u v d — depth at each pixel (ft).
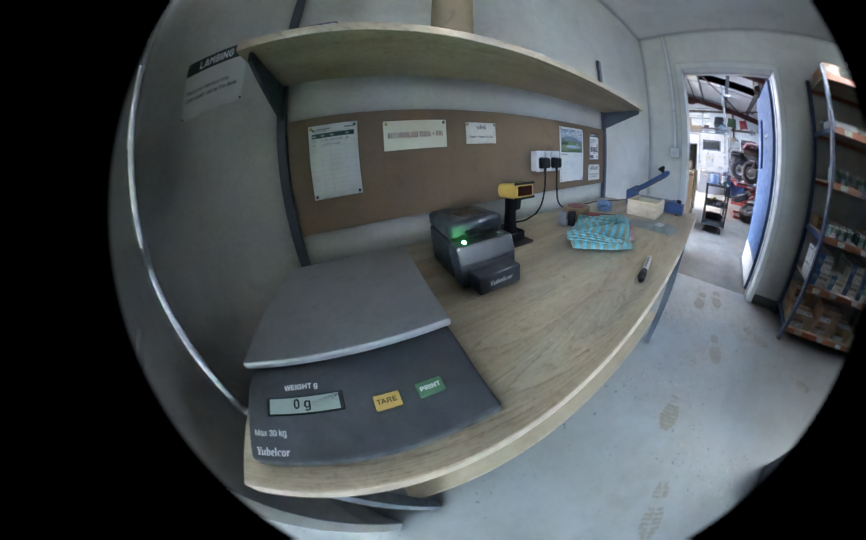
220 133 0.816
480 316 1.130
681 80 4.044
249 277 1.201
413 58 1.409
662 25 3.412
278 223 1.387
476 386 0.589
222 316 0.912
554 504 0.804
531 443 1.503
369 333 0.697
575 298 1.218
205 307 0.746
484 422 0.520
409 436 0.382
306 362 0.492
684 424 1.275
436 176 2.178
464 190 2.388
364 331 0.704
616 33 3.821
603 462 1.282
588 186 3.823
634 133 4.803
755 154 7.439
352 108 1.610
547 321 1.051
